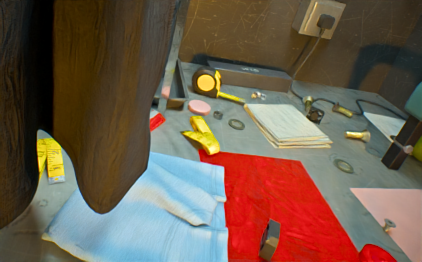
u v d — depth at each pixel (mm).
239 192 462
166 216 386
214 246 366
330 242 414
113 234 348
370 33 918
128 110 247
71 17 306
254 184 486
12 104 228
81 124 331
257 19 862
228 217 415
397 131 784
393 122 831
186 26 851
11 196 257
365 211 486
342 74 974
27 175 278
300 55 928
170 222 381
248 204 444
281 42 902
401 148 592
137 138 299
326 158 600
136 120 270
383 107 912
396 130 788
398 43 943
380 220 475
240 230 399
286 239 403
